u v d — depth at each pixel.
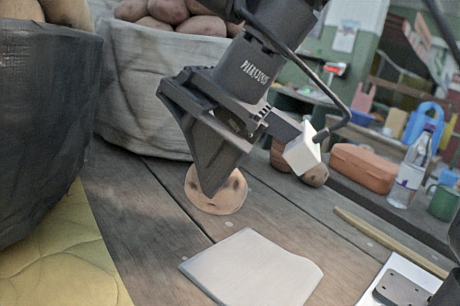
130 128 0.463
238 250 0.317
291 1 0.203
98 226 0.295
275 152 0.619
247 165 0.622
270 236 0.375
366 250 0.392
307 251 0.360
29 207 0.218
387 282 0.290
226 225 0.375
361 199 0.631
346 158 0.727
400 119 2.236
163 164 0.510
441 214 0.582
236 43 0.232
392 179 0.639
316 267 0.310
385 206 0.590
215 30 0.442
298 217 0.448
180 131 0.478
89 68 0.280
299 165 0.229
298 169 0.231
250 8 0.243
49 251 0.230
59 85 0.218
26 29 0.152
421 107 1.989
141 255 0.274
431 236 0.499
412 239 0.458
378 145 2.125
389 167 0.660
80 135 0.295
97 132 0.518
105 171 0.422
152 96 0.440
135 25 0.409
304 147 0.223
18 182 0.189
